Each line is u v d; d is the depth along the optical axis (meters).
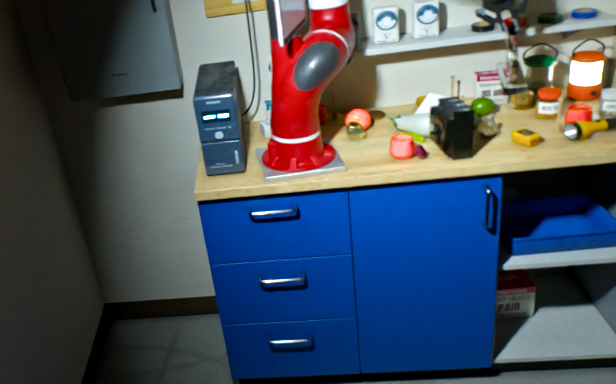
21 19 2.183
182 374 2.427
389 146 1.926
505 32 1.922
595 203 2.044
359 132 1.989
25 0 2.151
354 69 2.153
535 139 1.775
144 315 2.756
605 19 1.879
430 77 2.140
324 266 1.976
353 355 2.136
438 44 1.958
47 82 2.285
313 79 1.717
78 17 2.039
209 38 2.151
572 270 2.393
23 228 1.997
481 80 2.041
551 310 2.268
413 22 1.990
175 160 2.385
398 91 2.174
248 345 2.160
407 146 1.808
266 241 1.953
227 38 2.145
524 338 2.171
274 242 1.952
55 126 2.366
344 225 1.899
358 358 2.140
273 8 1.697
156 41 2.051
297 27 1.759
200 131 1.865
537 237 1.935
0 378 1.726
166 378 2.421
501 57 2.086
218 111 1.829
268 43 2.139
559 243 1.943
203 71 2.031
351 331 2.088
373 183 1.796
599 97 1.990
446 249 1.904
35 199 2.122
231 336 2.149
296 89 1.741
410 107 2.162
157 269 2.635
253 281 2.030
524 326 2.220
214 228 1.949
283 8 1.635
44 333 2.060
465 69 2.116
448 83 2.144
